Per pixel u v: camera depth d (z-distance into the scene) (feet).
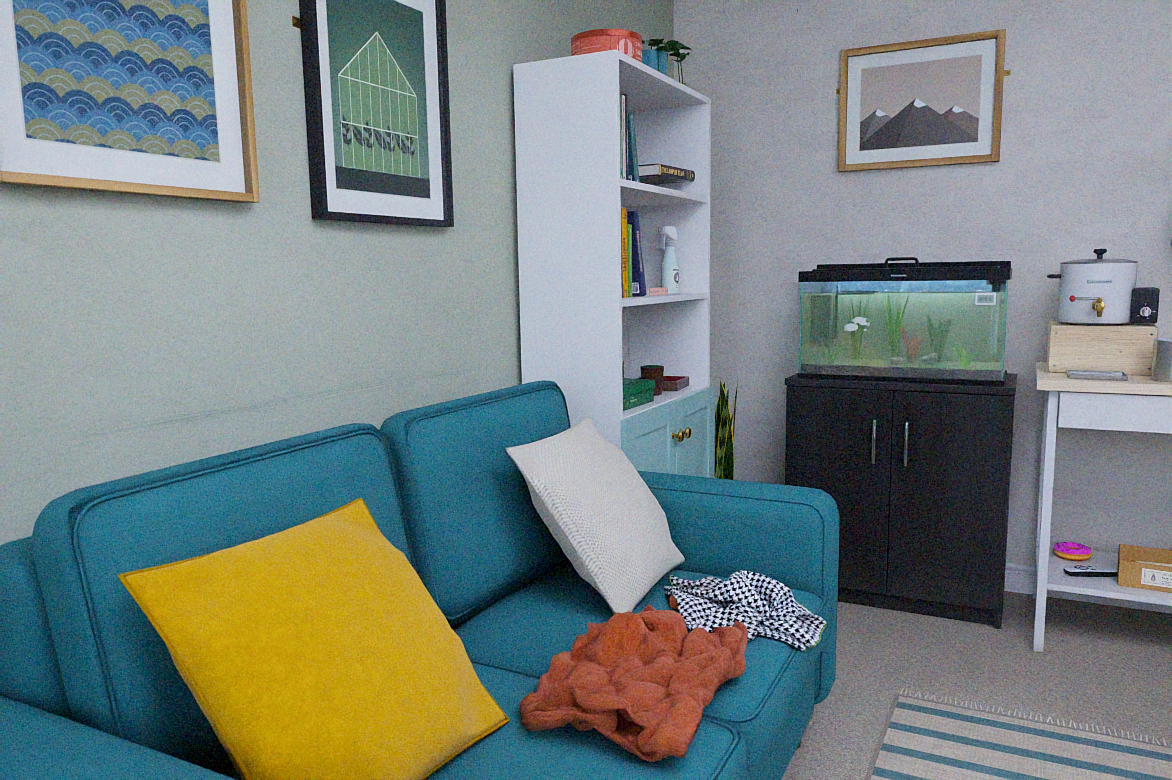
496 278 7.279
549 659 4.902
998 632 8.479
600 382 7.248
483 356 7.162
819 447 9.077
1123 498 8.967
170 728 3.432
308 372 5.420
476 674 4.550
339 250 5.610
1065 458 9.164
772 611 5.438
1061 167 8.832
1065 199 8.853
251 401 5.030
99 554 3.332
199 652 3.170
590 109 6.963
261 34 4.964
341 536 3.884
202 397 4.728
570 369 7.364
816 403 9.030
